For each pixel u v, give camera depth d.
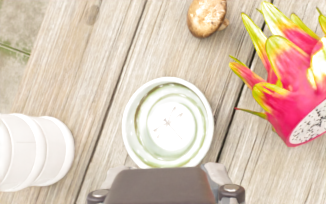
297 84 0.233
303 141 0.280
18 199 0.404
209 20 0.317
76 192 0.381
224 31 0.345
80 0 0.414
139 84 0.370
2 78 1.486
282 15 0.272
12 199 0.407
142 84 0.369
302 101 0.228
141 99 0.348
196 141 0.328
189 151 0.329
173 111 0.343
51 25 0.424
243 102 0.328
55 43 0.418
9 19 1.525
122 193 0.069
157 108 0.349
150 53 0.371
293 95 0.231
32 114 0.415
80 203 0.374
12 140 0.307
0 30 1.534
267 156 0.313
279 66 0.241
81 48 0.403
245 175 0.318
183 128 0.337
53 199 0.387
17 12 1.514
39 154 0.333
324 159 0.297
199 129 0.329
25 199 0.400
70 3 0.419
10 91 1.459
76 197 0.383
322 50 0.216
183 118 0.338
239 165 0.321
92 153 0.385
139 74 0.372
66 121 0.396
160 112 0.348
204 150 0.311
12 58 1.482
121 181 0.076
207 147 0.311
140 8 0.385
